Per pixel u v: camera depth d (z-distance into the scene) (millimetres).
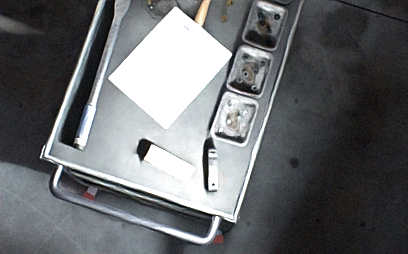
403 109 2714
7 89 2723
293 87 2729
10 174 2658
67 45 2759
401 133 2695
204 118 1867
